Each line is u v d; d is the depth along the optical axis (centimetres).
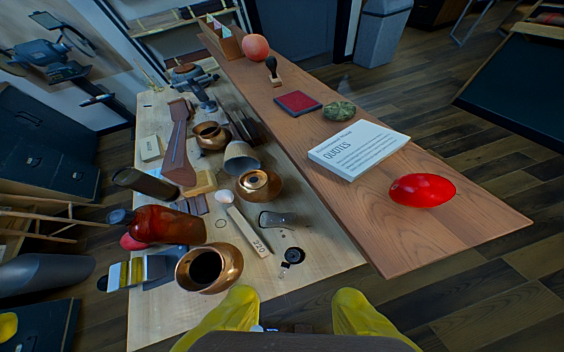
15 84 166.1
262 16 186.0
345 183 26.3
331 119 33.9
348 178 25.7
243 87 47.8
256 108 41.1
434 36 261.8
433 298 93.6
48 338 94.4
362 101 198.1
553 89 117.6
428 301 93.2
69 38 134.7
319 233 40.2
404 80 209.4
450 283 96.1
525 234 104.0
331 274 35.2
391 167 26.7
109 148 216.9
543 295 88.3
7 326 19.1
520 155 133.2
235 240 42.1
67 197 146.2
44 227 159.9
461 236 20.1
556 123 124.1
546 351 78.0
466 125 157.1
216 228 44.6
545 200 113.0
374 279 102.1
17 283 110.2
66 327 103.6
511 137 143.3
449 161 139.0
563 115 119.6
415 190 18.6
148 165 62.2
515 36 119.8
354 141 28.2
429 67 217.4
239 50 57.7
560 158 127.4
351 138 28.7
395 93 197.8
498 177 126.0
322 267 36.2
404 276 100.9
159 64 185.4
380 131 28.7
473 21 271.4
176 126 64.7
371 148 26.9
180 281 30.4
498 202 21.7
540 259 96.5
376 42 203.8
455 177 24.3
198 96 59.8
